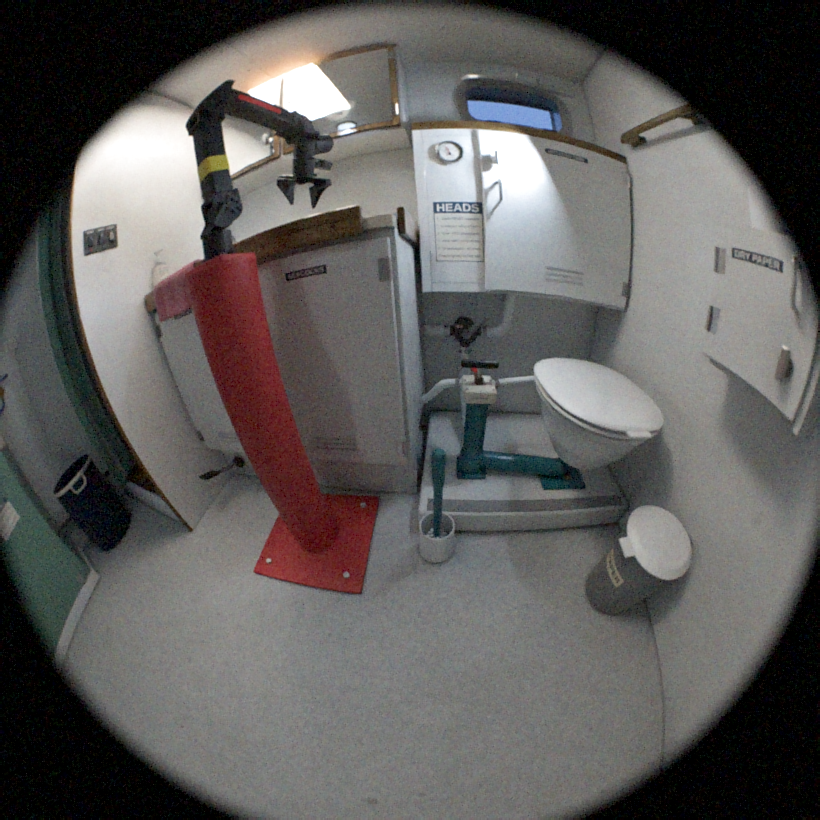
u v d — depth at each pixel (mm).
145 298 499
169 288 477
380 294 500
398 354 584
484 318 821
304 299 520
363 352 581
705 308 293
